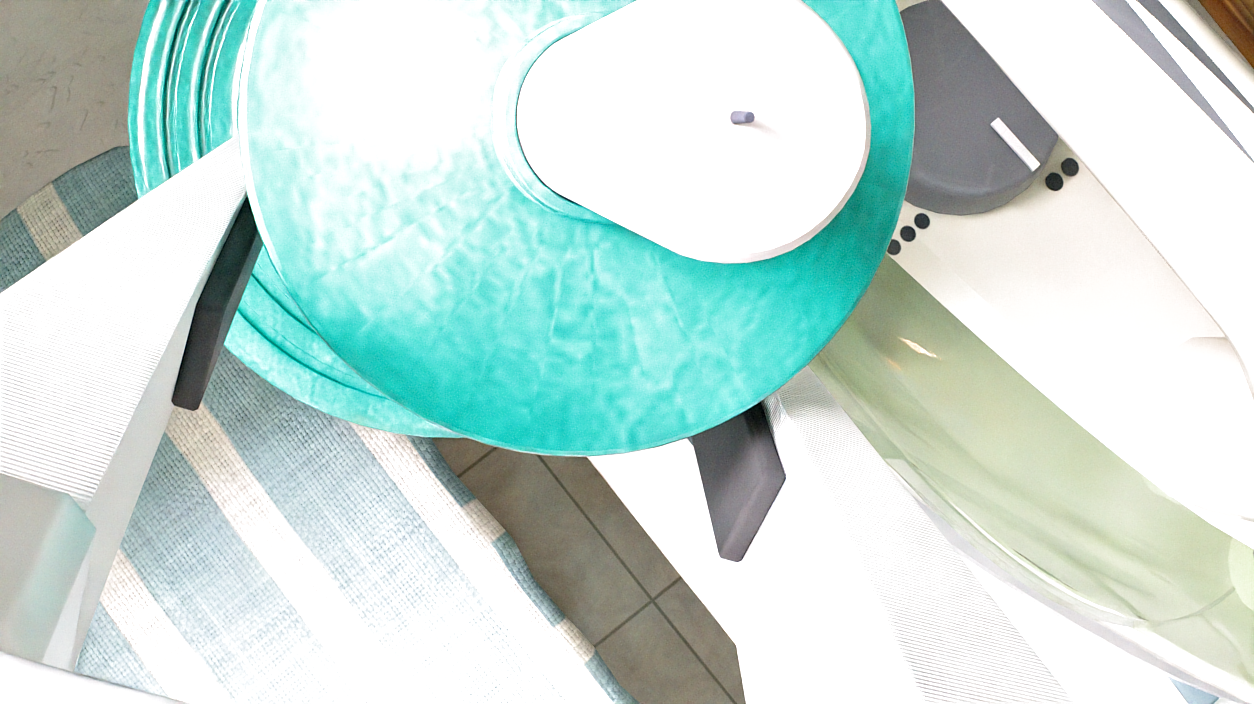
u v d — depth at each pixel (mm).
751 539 99
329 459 296
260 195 86
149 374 69
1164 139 185
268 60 85
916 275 252
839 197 59
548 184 85
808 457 95
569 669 294
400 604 292
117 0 337
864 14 94
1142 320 252
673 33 57
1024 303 250
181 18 186
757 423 102
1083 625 311
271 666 287
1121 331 251
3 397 62
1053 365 248
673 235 58
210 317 86
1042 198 254
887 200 96
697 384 95
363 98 87
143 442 76
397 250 89
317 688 287
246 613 288
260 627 288
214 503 292
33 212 301
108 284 77
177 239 87
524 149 85
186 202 93
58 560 50
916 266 252
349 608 291
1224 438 224
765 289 95
